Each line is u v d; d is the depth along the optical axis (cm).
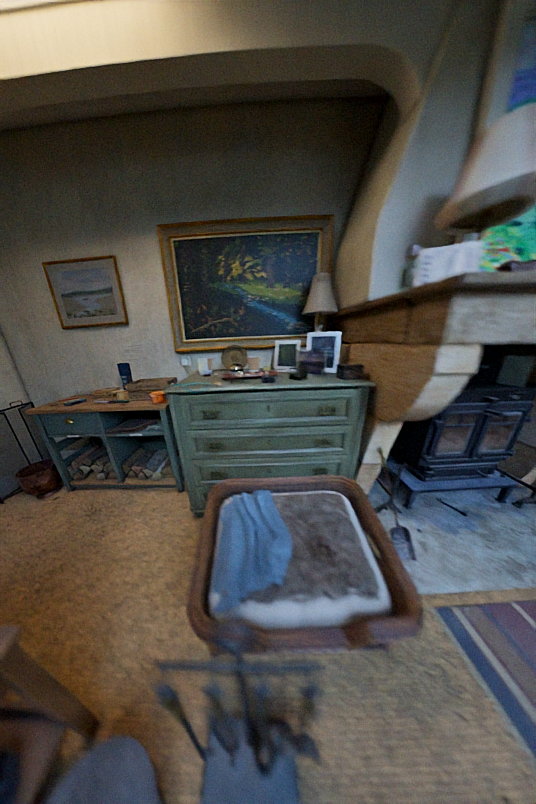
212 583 75.0
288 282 142.0
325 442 110.7
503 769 46.8
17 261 139.0
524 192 55.3
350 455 114.5
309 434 108.5
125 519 133.4
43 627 78.8
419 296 66.7
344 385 97.3
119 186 123.9
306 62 73.5
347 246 117.6
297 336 154.1
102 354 163.2
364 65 74.4
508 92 67.1
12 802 37.8
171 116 111.7
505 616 75.2
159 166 120.3
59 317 151.0
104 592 91.6
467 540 105.4
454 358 63.0
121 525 128.7
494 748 49.6
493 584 85.2
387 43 68.2
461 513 121.6
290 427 108.2
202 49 69.5
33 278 143.1
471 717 54.6
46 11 65.8
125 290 146.2
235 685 63.9
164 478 161.9
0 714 48.4
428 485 124.7
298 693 61.6
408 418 85.4
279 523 88.8
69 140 115.4
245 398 101.8
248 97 106.9
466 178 62.7
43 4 64.9
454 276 52.4
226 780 47.3
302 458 114.7
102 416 138.6
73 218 130.0
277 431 108.4
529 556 94.5
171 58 70.8
